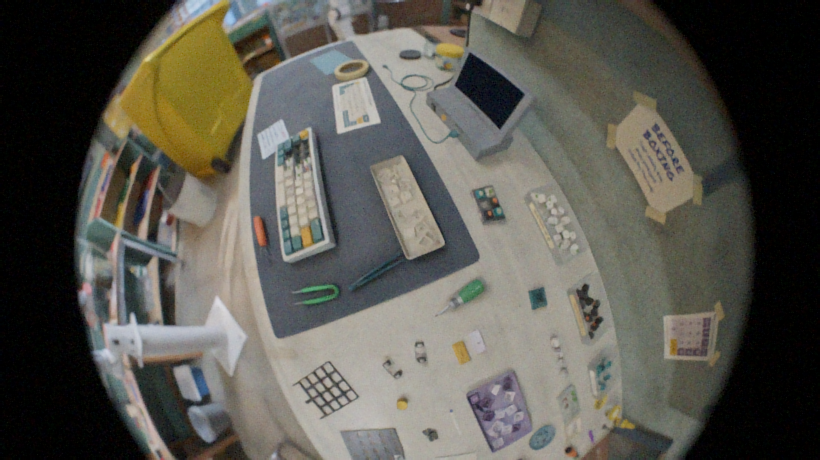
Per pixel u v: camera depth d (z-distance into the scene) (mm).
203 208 1000
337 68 428
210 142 884
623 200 232
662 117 97
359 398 268
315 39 1331
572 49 171
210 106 763
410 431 256
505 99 291
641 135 149
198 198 929
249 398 824
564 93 249
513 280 322
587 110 225
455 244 331
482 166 373
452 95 378
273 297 298
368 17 1312
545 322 306
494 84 291
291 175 321
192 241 1056
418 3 1499
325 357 283
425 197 349
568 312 310
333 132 382
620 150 200
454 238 333
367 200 344
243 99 1070
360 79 433
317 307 299
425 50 493
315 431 244
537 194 342
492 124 344
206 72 559
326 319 295
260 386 860
